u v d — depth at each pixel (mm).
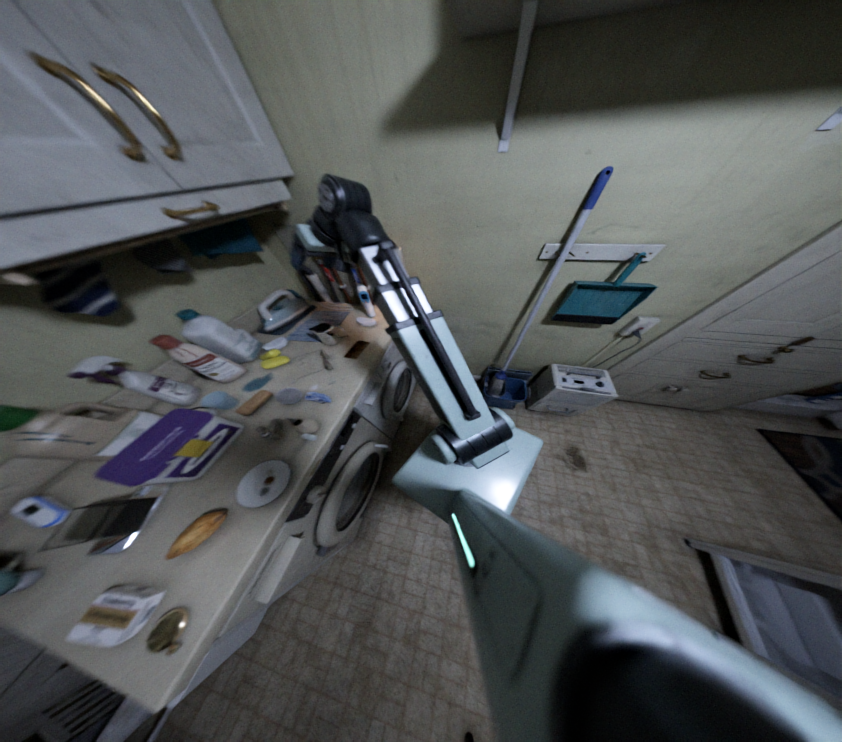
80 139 318
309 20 414
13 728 477
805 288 652
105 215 346
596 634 66
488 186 589
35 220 293
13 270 311
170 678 305
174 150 390
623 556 946
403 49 423
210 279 751
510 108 442
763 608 742
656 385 1265
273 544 472
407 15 390
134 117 355
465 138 515
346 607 881
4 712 487
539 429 1387
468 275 855
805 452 1199
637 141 468
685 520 1023
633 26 360
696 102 412
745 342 863
